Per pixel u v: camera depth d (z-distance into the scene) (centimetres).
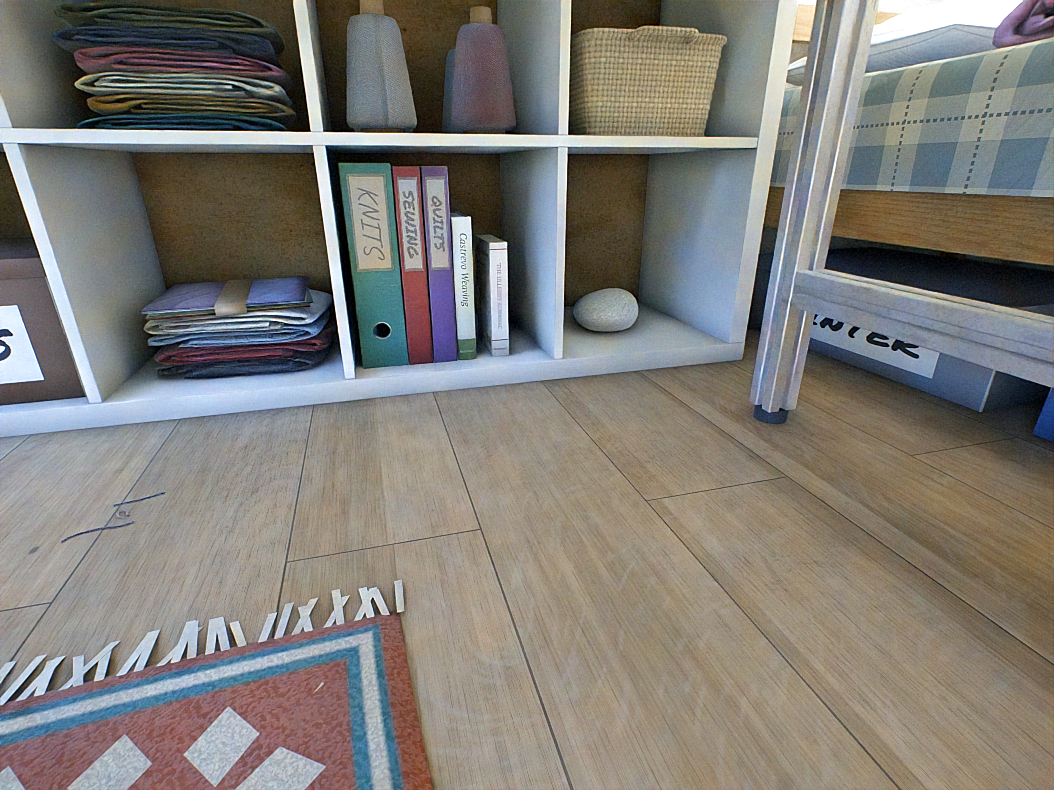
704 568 51.3
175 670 40.2
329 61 102.9
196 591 48.8
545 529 57.0
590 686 39.6
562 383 95.9
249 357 89.3
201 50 74.7
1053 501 61.4
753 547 54.1
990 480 65.6
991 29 82.3
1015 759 34.6
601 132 89.7
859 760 34.6
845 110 64.8
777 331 75.6
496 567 51.6
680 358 103.3
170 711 37.1
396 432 78.2
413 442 75.3
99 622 45.5
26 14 71.2
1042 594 48.0
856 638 43.6
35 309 75.5
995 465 68.9
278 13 98.2
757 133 91.7
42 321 76.3
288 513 59.8
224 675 39.8
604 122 89.1
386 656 41.2
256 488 64.6
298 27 69.5
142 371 91.8
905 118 76.9
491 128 85.0
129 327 91.0
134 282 94.9
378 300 89.0
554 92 82.4
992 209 68.6
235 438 76.7
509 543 54.9
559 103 81.3
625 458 70.9
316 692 38.4
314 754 34.3
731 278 102.3
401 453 72.4
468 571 51.1
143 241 100.8
